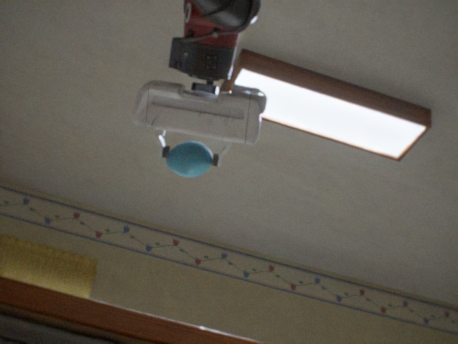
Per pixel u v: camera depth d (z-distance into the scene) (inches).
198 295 151.62
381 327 159.91
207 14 48.54
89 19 115.32
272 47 115.61
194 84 57.48
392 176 135.96
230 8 47.91
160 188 146.69
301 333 154.02
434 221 144.90
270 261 159.90
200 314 149.80
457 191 137.12
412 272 159.63
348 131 123.43
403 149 125.30
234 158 137.14
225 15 48.21
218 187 144.33
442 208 141.50
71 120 134.15
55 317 43.87
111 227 153.22
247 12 48.37
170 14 112.82
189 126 54.93
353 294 161.78
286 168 137.64
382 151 126.41
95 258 149.09
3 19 117.17
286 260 161.14
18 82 128.02
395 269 159.44
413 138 122.94
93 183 147.97
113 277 148.29
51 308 43.79
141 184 146.41
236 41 53.93
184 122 54.90
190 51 53.35
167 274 151.87
